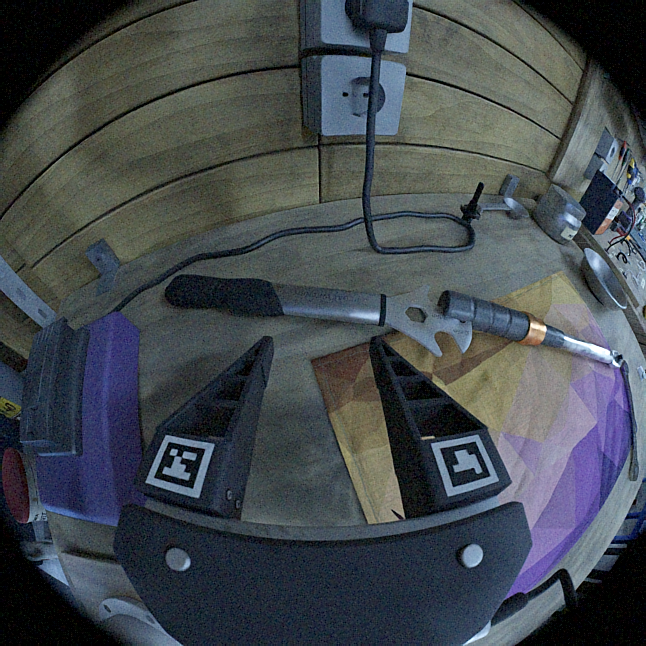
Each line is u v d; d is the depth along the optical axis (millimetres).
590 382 146
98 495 73
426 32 98
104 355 120
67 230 154
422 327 158
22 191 82
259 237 236
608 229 310
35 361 83
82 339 117
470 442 60
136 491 96
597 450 108
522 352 168
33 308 155
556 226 249
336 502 121
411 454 64
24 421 60
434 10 68
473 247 236
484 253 232
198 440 61
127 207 183
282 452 136
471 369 162
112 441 97
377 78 108
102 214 172
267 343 118
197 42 78
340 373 163
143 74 81
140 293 202
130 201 183
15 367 264
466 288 204
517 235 260
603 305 203
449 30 90
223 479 52
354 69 110
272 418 148
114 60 51
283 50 111
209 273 212
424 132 219
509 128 210
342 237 235
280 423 147
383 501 119
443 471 53
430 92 169
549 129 199
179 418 70
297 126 187
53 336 94
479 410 146
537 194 352
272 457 135
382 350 113
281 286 176
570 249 265
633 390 129
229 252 217
